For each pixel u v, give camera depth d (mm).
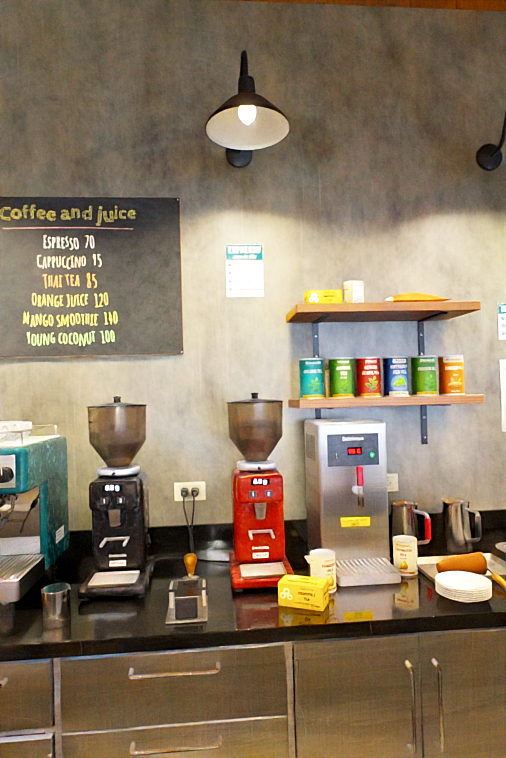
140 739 1297
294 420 2046
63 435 1967
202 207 2032
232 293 2030
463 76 2139
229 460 2020
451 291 2114
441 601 1444
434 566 1730
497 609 1382
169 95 2030
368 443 1741
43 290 1957
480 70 2146
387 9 2116
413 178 2110
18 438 1752
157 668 1305
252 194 2051
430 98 2124
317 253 2068
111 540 1619
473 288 2122
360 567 1648
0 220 1949
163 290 1997
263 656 1329
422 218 2110
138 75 2022
